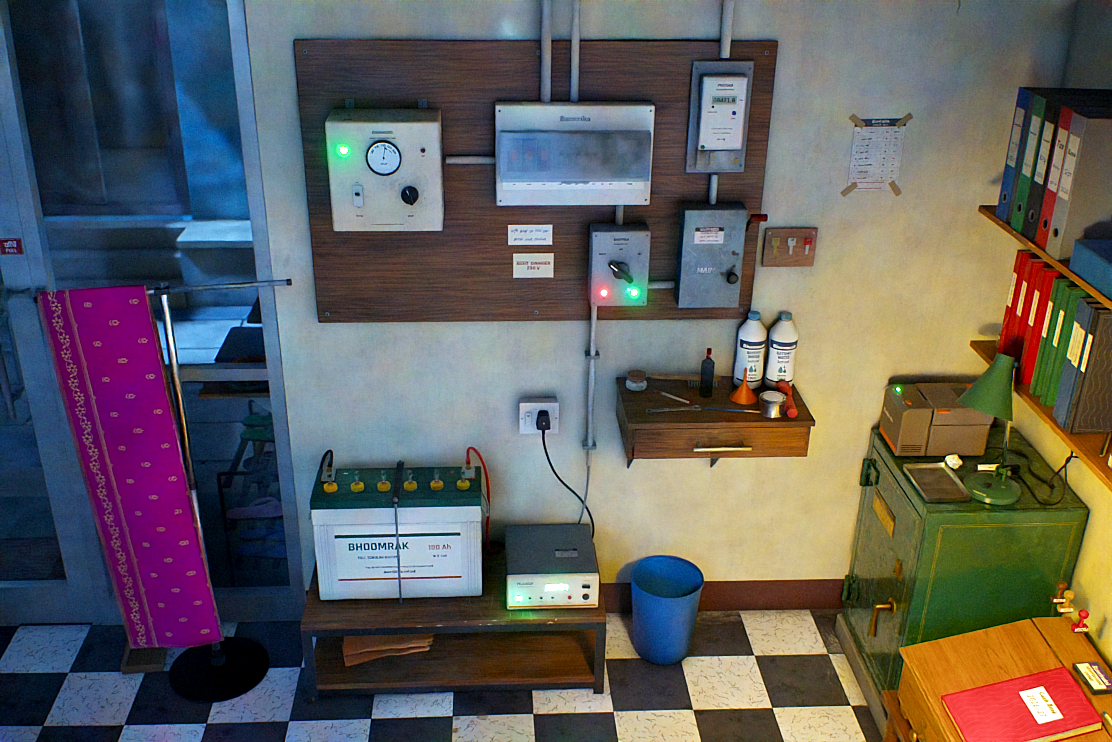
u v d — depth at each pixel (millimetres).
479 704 3482
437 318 3356
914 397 3285
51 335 3067
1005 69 3129
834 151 3210
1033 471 3226
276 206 3198
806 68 3101
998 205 2986
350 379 3451
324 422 3513
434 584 3451
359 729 3381
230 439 5377
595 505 3702
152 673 3599
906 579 3185
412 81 3045
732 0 2971
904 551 3197
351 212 3024
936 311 3450
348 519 3331
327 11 2971
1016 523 3041
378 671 3512
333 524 3336
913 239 3342
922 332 3480
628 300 3270
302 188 3179
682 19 3026
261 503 4025
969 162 3245
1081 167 2578
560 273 3312
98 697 3494
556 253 3283
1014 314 3069
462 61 3028
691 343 3456
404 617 3387
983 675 2888
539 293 3337
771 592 3895
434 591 3463
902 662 3238
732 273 3228
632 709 3470
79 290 3021
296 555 3730
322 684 3457
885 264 3373
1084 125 2534
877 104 3156
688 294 3277
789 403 3269
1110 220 2641
